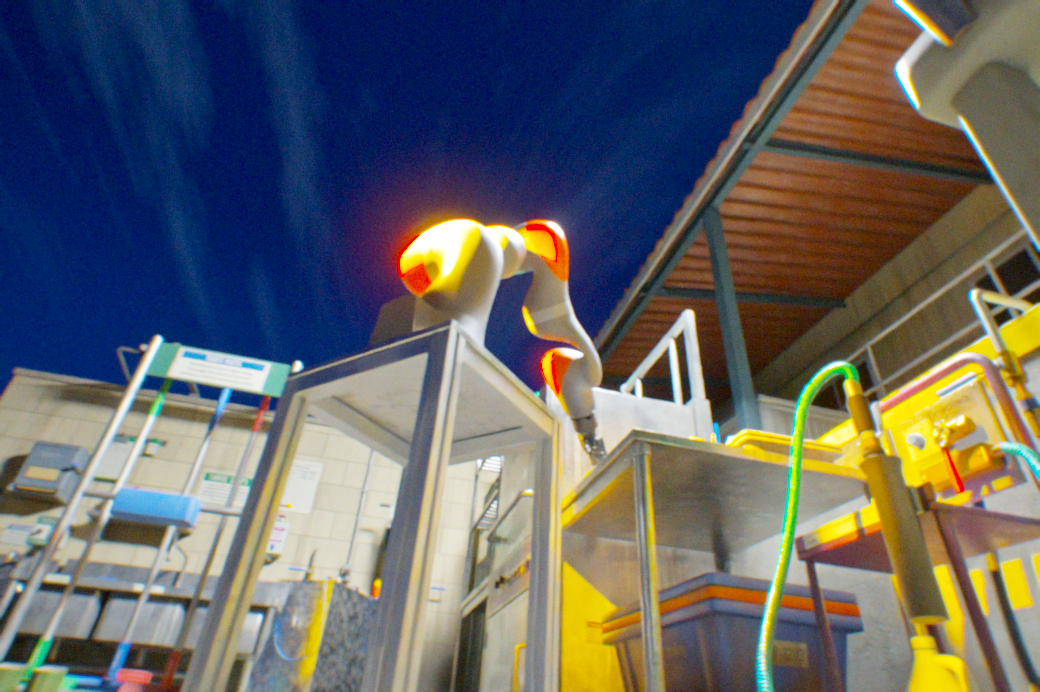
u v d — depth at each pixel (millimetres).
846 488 1568
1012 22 427
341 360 1025
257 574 899
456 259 1228
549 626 945
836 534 1187
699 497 1682
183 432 4451
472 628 3956
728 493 1644
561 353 1724
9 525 3839
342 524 4396
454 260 1228
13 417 4197
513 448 1185
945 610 901
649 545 1270
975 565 1335
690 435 2404
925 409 1352
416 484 788
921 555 945
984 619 895
